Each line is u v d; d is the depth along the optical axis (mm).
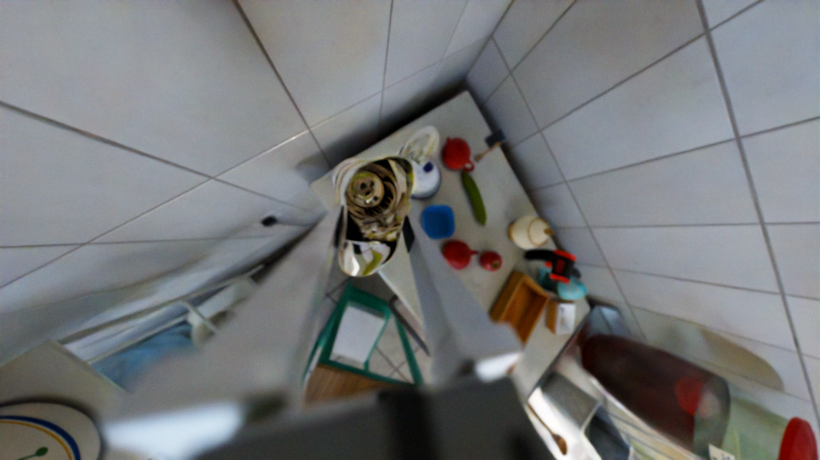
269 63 232
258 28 195
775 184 328
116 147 206
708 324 546
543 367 692
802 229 334
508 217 643
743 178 349
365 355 1070
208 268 687
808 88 263
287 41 222
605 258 674
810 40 246
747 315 465
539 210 774
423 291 98
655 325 683
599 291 791
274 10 191
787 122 288
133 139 209
